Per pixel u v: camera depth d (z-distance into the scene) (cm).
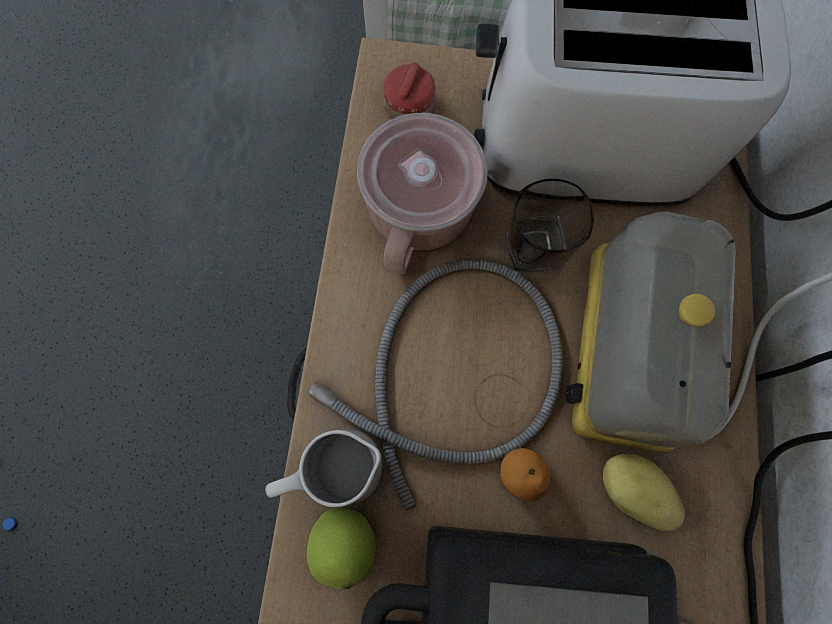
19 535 136.8
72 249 156.6
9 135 165.8
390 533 55.8
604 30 49.2
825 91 59.6
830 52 59.6
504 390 59.8
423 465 57.6
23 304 152.2
